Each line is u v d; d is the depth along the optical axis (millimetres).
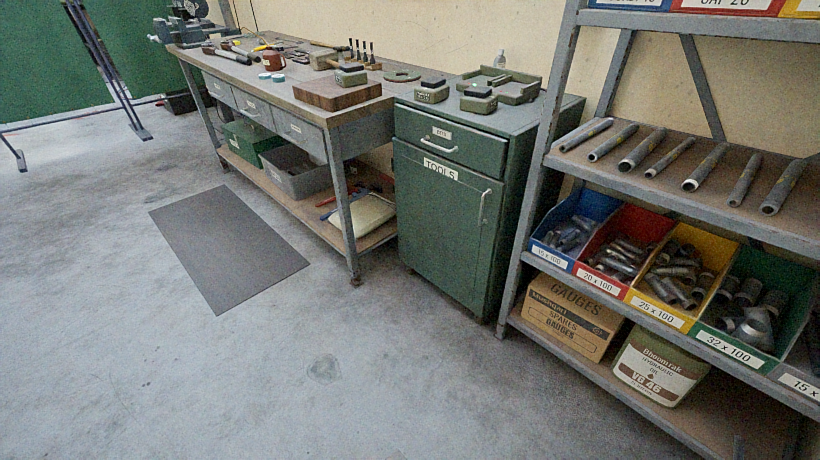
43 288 1836
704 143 1006
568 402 1303
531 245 1182
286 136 1464
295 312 1662
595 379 1213
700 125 1043
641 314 991
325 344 1521
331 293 1748
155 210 2364
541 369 1405
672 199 799
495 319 1599
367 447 1202
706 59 974
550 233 1241
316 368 1434
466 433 1228
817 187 815
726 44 935
